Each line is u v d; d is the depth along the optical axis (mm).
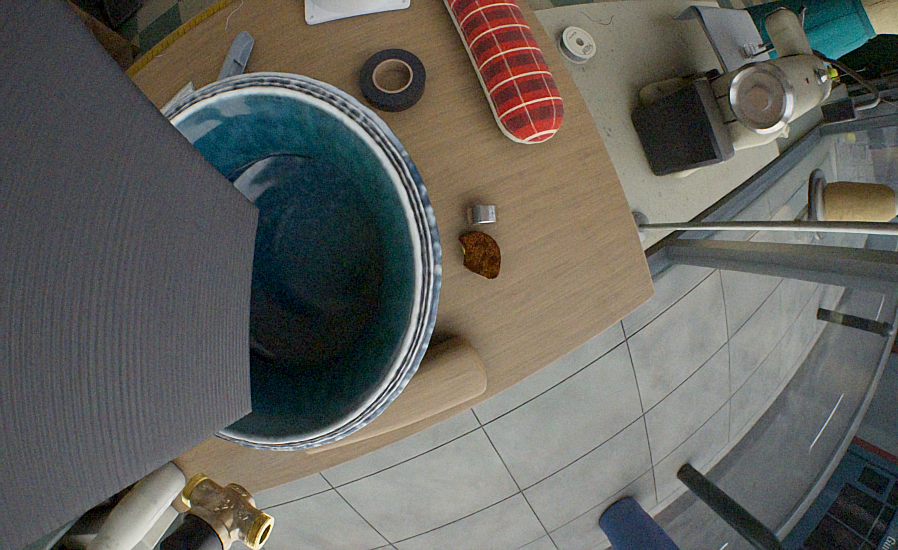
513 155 316
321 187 274
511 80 249
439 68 291
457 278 325
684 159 404
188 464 301
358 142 147
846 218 163
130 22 771
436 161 305
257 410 163
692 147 376
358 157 154
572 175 329
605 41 450
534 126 264
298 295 286
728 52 369
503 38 239
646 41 462
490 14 234
